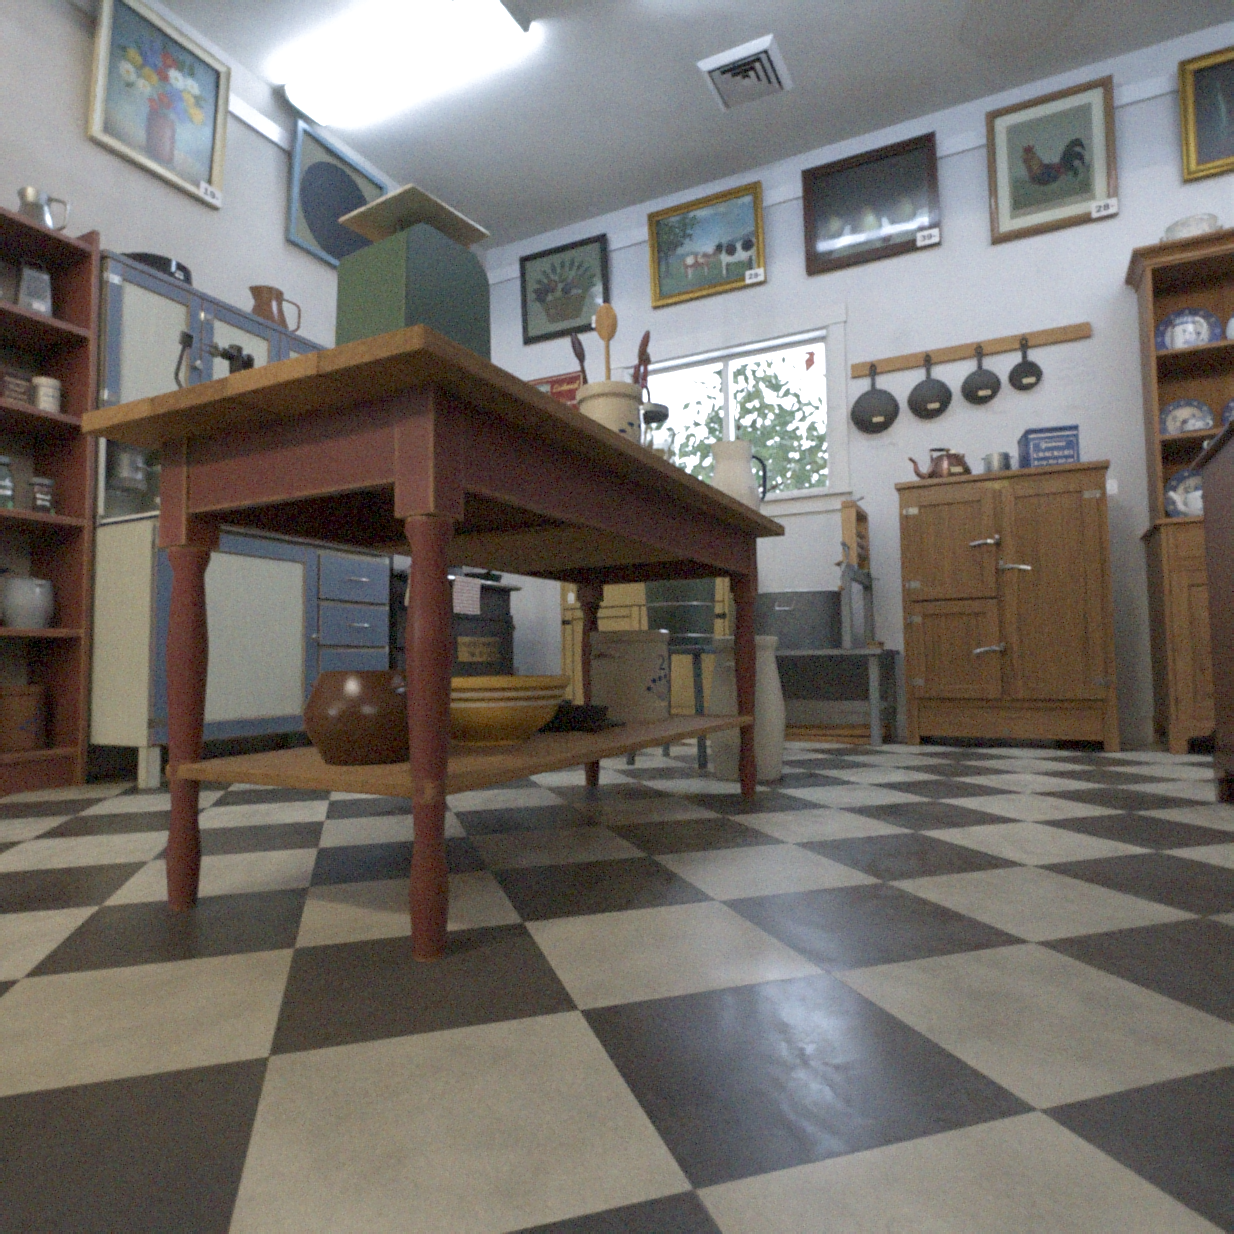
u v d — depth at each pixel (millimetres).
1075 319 3631
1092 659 3102
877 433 4010
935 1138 609
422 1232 515
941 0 3284
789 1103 659
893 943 1030
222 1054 756
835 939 1047
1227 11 3359
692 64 3618
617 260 4760
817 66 3640
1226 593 1861
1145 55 3553
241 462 1178
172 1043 779
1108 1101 656
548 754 1306
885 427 3972
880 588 3971
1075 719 3139
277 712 2864
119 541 2561
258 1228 520
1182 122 3424
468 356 979
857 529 3680
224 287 3465
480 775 1082
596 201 4679
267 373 1020
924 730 3393
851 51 3553
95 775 2785
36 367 2763
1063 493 3183
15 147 2751
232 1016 838
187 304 2918
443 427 1021
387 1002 868
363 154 4223
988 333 3797
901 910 1165
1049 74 3708
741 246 4365
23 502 2730
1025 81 3751
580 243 4792
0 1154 603
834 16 3359
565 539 1534
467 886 1322
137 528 2520
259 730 2784
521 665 4941
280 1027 811
